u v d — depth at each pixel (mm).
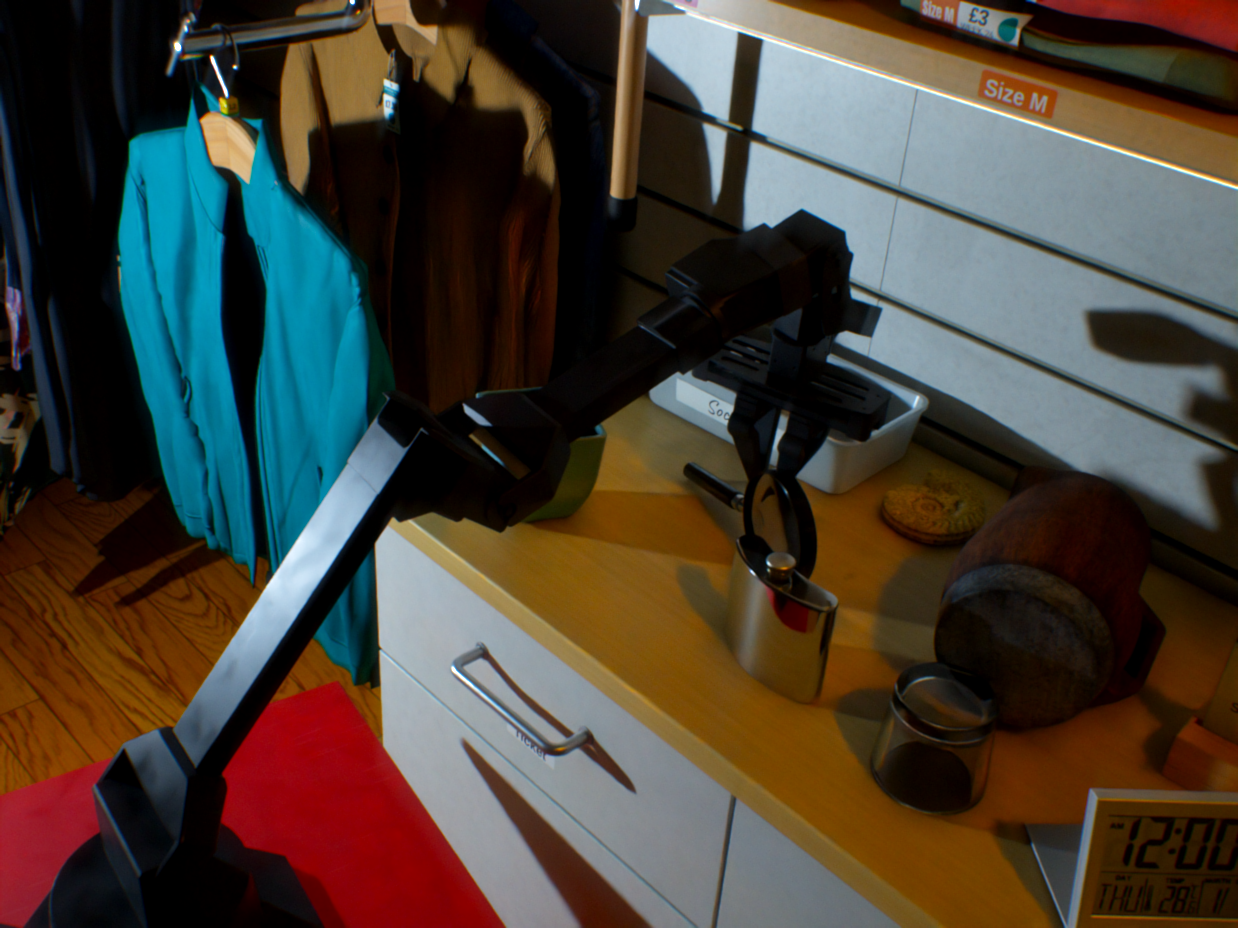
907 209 1190
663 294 1466
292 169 1680
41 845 1015
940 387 1228
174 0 1653
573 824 1097
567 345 1492
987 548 920
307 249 1291
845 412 1018
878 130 1185
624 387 896
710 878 976
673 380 1252
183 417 1604
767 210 1311
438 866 1018
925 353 1227
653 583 1054
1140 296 1055
